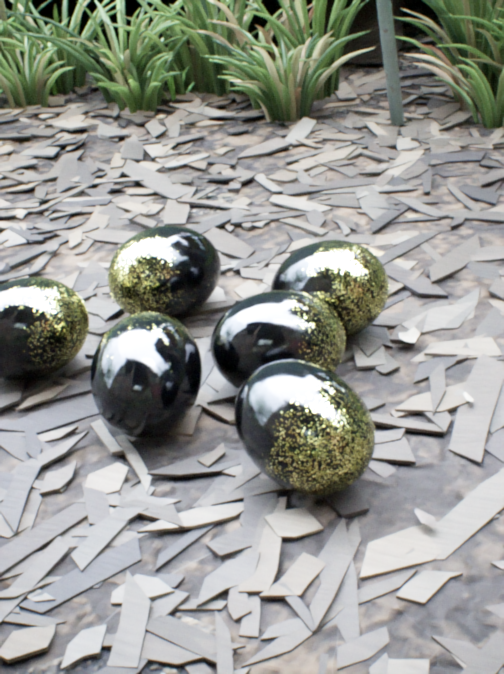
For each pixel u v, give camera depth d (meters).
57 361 0.491
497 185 0.663
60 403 0.491
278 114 0.812
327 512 0.404
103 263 0.617
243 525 0.399
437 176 0.689
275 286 0.504
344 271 0.483
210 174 0.734
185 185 0.711
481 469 0.418
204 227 0.643
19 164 0.774
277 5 1.158
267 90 0.799
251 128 0.812
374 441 0.400
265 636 0.350
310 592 0.368
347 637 0.347
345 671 0.335
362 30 0.908
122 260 0.521
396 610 0.356
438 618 0.351
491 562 0.370
